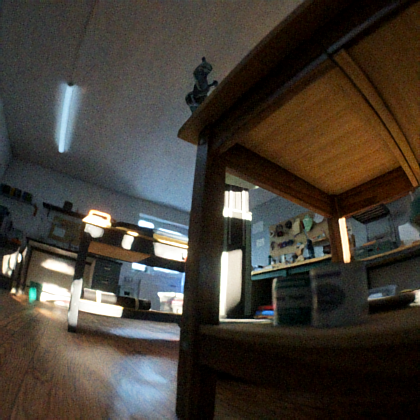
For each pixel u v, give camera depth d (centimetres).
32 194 340.5
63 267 345.3
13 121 265.5
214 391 41.3
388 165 82.6
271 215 439.9
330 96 58.1
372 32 29.6
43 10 133.4
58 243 353.0
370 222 260.1
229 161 74.4
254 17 159.2
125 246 166.2
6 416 16.2
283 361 27.1
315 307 35.5
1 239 249.2
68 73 207.9
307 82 43.0
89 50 185.8
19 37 151.6
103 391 45.2
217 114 69.0
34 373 40.5
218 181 64.9
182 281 425.9
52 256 340.2
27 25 142.3
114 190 453.4
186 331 47.5
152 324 305.2
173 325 332.7
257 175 80.0
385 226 248.7
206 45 188.5
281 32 43.4
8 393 23.9
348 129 68.6
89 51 186.9
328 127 69.3
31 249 315.4
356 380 17.8
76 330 131.5
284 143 78.7
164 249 183.4
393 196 82.1
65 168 385.1
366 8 29.0
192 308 48.5
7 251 292.7
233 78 56.8
